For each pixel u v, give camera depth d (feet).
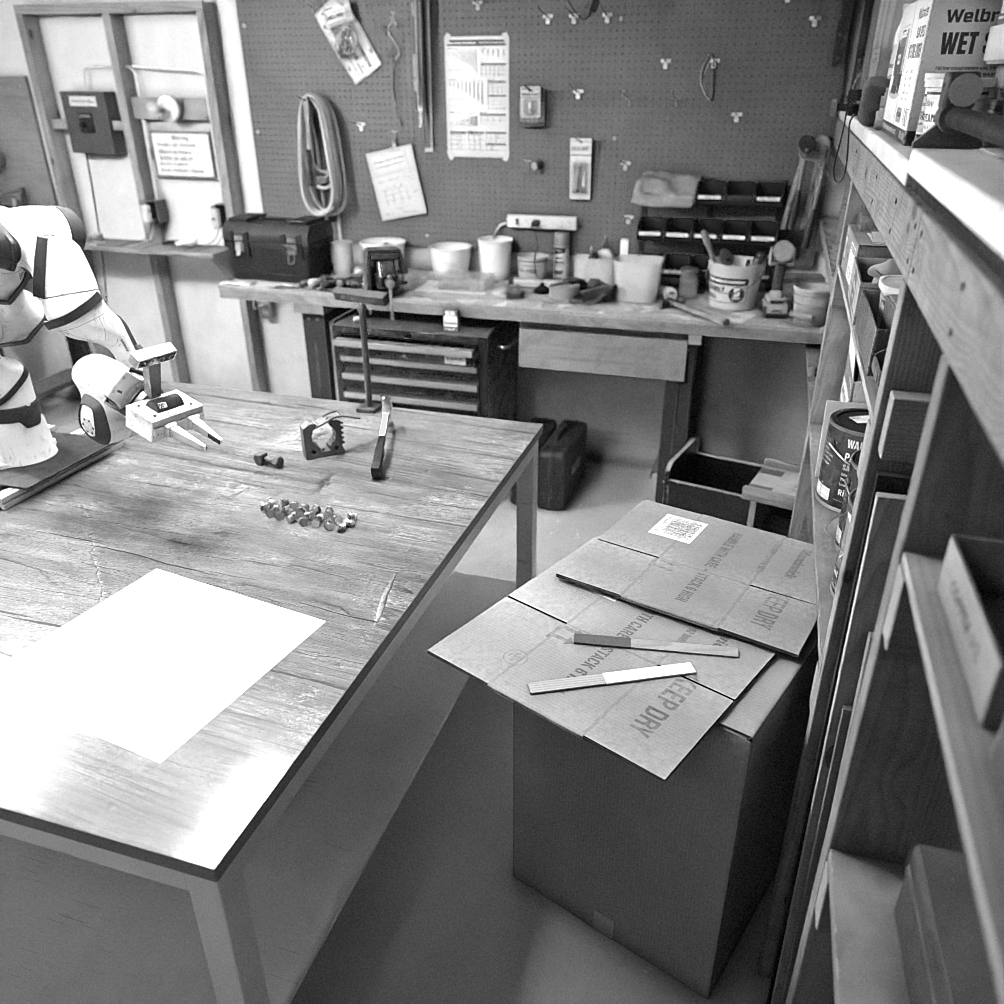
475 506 6.220
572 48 10.542
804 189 10.468
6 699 4.316
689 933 5.316
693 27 10.063
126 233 13.732
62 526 5.961
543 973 5.621
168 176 12.949
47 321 5.458
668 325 9.949
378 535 5.832
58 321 5.439
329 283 11.189
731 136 10.520
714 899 5.066
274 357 13.939
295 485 6.546
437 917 5.993
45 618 4.955
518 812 5.943
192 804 3.690
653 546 6.133
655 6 10.083
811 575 5.802
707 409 12.149
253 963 3.885
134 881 5.364
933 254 3.003
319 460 6.969
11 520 6.044
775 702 4.694
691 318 9.914
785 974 4.958
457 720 7.810
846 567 4.149
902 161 4.198
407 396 11.142
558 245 11.440
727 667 4.923
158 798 3.722
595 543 6.148
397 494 6.401
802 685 5.153
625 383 12.342
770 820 5.525
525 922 5.956
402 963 5.686
